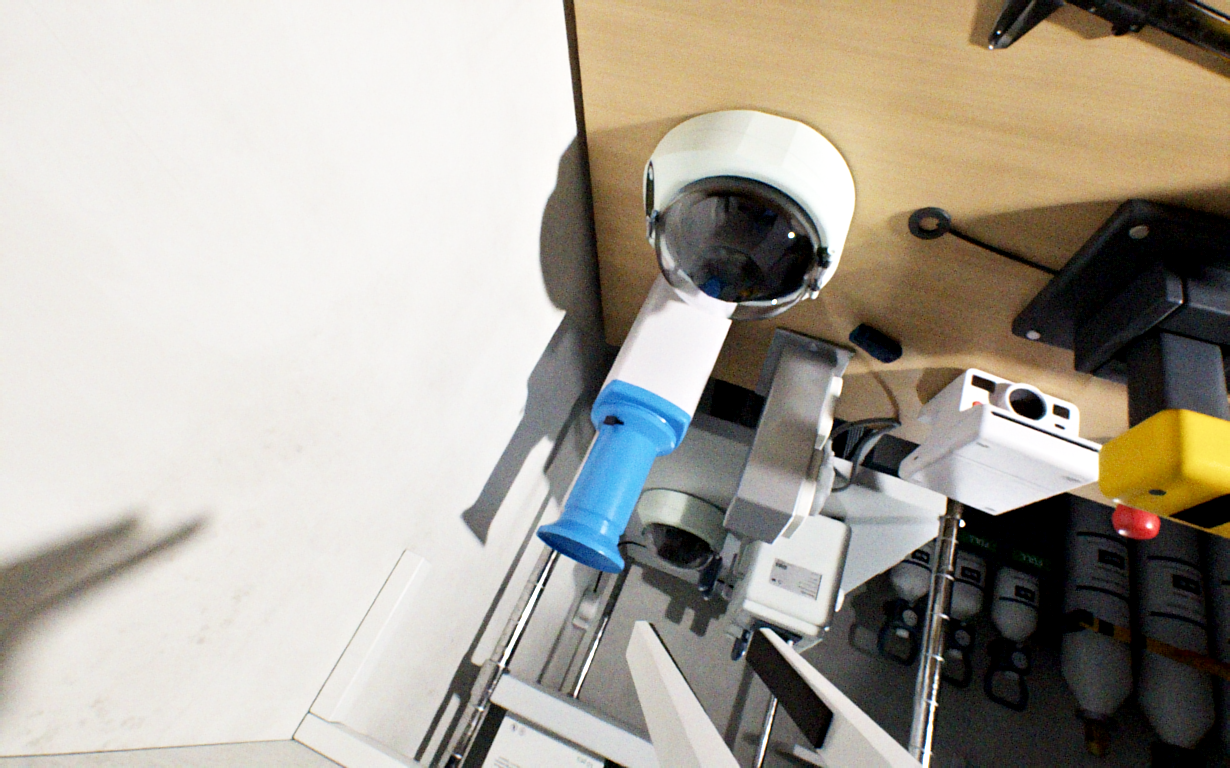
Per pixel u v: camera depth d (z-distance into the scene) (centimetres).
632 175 53.2
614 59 44.3
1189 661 136.1
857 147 42.5
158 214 21.1
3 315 17.9
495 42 36.5
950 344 55.0
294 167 25.8
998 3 32.4
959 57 35.2
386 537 43.8
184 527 26.5
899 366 60.3
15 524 20.1
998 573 155.8
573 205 56.7
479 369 49.3
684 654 160.9
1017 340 51.4
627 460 52.2
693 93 44.1
